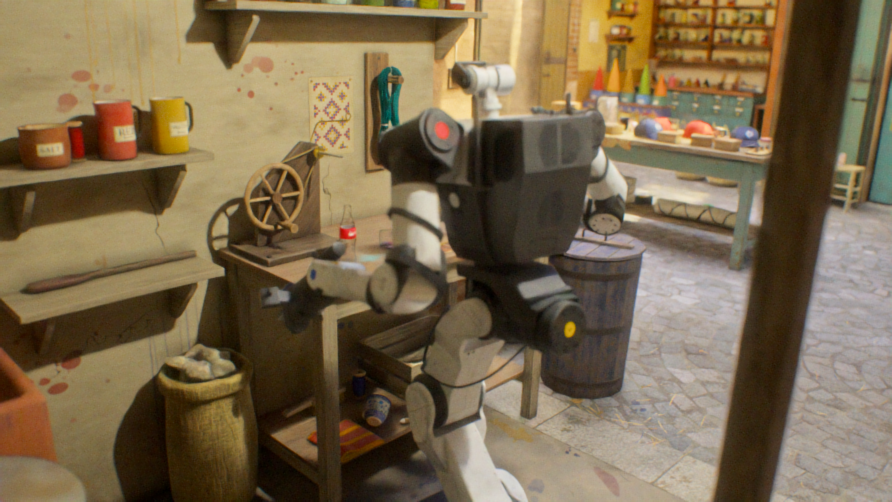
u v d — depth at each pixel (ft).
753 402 2.811
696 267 15.747
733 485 2.944
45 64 5.888
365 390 8.503
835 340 12.031
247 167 7.519
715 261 16.206
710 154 15.270
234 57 6.972
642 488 7.971
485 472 5.915
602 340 9.631
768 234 2.638
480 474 5.883
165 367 7.002
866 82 21.236
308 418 8.018
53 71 5.946
